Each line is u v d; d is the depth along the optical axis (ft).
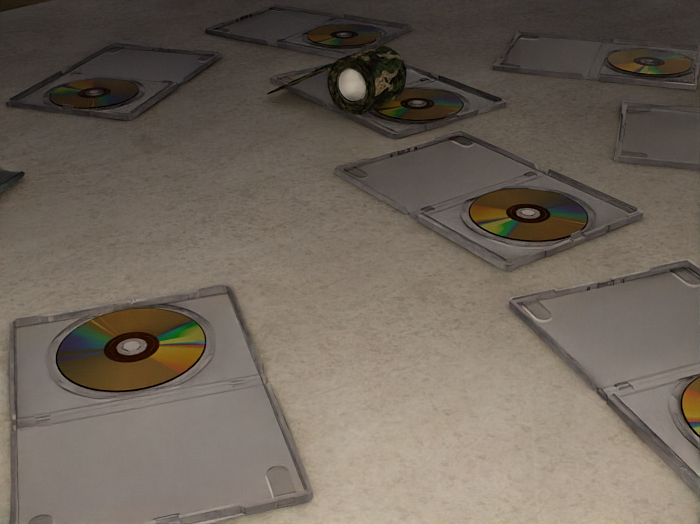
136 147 2.655
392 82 2.785
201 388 1.692
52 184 2.450
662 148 2.601
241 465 1.516
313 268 2.059
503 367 1.738
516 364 1.745
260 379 1.713
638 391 1.669
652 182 2.416
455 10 3.851
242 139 2.695
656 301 1.924
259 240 2.172
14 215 2.298
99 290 1.990
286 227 2.226
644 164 2.513
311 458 1.531
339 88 2.790
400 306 1.922
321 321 1.878
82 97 2.980
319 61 3.299
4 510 1.436
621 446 1.546
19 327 1.872
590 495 1.449
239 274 2.041
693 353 1.766
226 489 1.469
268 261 2.088
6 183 2.401
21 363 1.765
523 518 1.410
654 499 1.440
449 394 1.671
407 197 2.354
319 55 3.358
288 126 2.777
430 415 1.621
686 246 2.123
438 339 1.819
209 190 2.406
